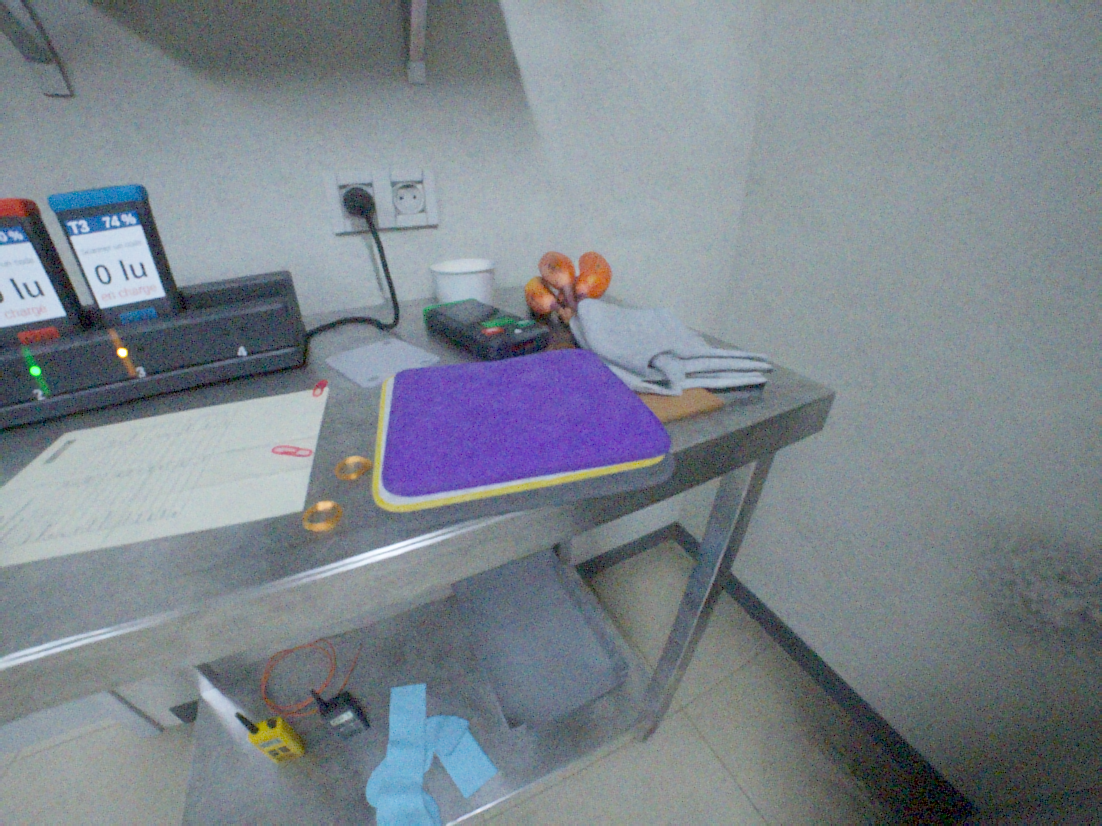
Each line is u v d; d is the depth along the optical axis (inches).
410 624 34.49
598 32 21.64
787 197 28.87
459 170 22.41
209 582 6.88
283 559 7.46
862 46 20.56
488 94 21.05
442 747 24.90
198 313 13.45
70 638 5.61
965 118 17.39
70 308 12.09
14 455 10.25
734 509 17.19
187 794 21.73
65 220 10.93
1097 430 15.65
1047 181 15.36
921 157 19.93
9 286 10.90
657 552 51.07
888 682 28.31
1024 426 18.38
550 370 13.82
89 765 27.72
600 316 16.59
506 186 23.98
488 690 29.58
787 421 12.70
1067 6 13.94
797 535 35.25
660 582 47.05
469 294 21.13
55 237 15.28
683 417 12.07
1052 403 17.03
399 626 34.28
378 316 21.58
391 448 10.19
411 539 8.01
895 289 23.65
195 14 14.07
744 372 13.69
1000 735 21.06
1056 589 17.89
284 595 7.19
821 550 33.11
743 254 34.03
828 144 24.77
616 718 27.57
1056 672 18.32
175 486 9.24
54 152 14.02
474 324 16.97
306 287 21.73
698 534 48.37
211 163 17.07
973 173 17.85
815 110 24.73
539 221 25.94
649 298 32.92
